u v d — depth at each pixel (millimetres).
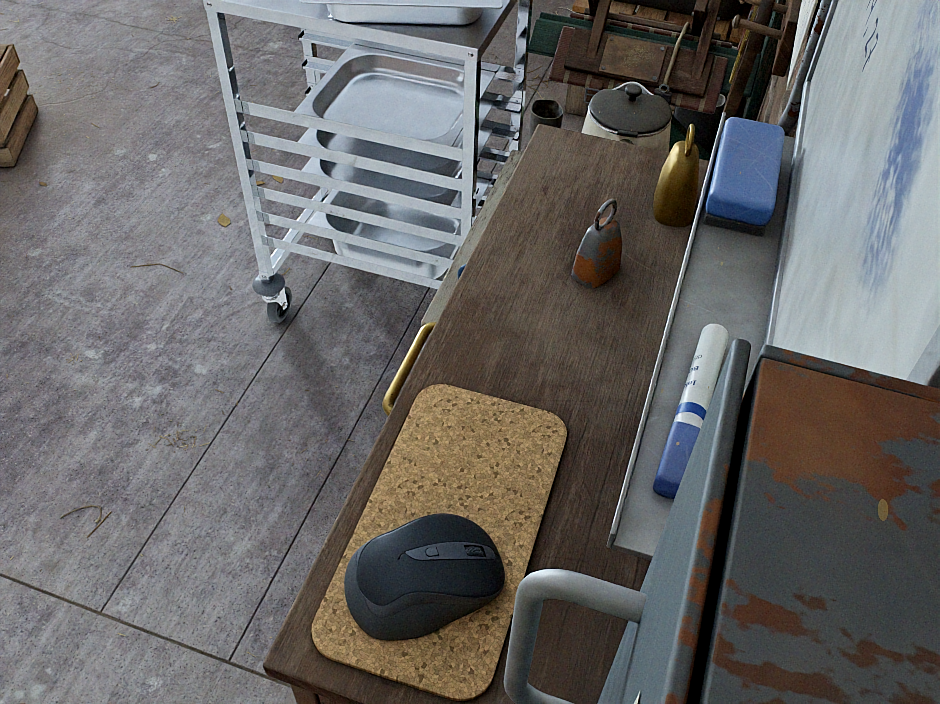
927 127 304
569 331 745
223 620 1796
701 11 1812
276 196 2016
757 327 593
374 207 2313
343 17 1583
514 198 861
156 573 1861
